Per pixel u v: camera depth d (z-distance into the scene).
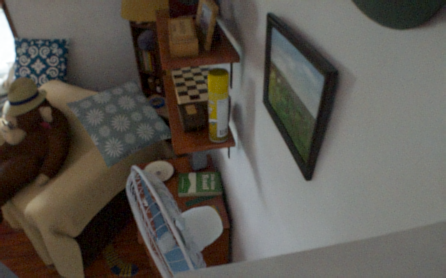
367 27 0.254
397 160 0.259
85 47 2.021
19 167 1.493
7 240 1.927
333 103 0.355
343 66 0.314
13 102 1.418
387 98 0.254
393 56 0.231
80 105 1.447
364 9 0.241
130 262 1.823
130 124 1.508
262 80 0.608
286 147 0.546
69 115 1.764
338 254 0.137
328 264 0.134
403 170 0.253
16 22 1.728
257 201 0.826
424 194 0.230
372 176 0.304
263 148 0.690
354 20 0.270
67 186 1.388
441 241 0.140
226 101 0.771
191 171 1.452
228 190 1.291
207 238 0.733
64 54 1.942
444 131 0.196
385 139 0.271
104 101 1.483
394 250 0.138
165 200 0.736
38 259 1.835
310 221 0.491
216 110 0.783
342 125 0.345
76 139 1.831
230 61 0.666
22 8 1.665
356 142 0.323
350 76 0.305
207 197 1.346
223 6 0.808
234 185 1.133
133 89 1.592
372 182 0.306
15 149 1.551
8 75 2.099
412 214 0.249
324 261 0.135
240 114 0.855
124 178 1.648
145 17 0.994
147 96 2.303
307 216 0.501
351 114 0.321
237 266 0.135
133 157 1.645
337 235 0.404
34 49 1.838
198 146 0.863
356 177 0.336
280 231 0.662
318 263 0.135
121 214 1.790
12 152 1.567
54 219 1.306
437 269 0.130
